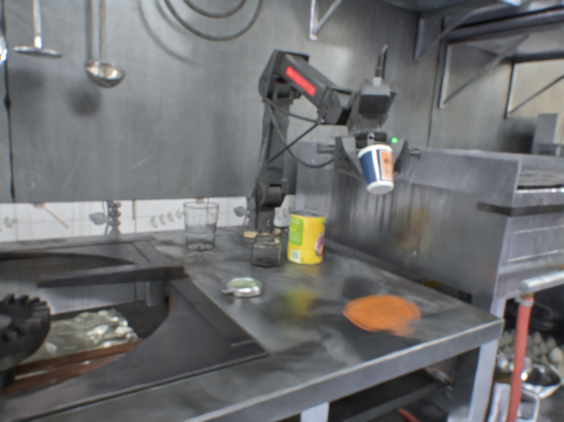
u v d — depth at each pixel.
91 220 1.014
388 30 1.401
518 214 0.711
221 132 1.149
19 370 0.654
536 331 1.581
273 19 1.168
